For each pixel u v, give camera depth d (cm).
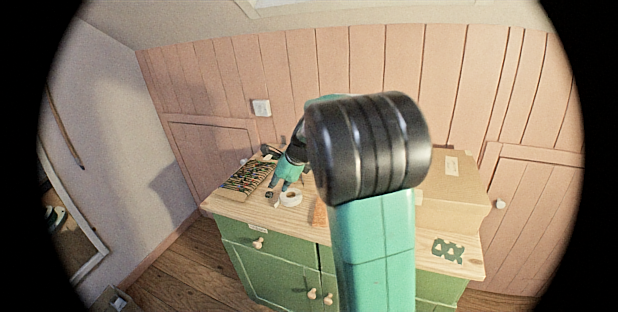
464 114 77.5
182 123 135.8
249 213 76.0
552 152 69.4
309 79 93.0
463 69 70.9
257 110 107.2
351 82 87.3
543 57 59.8
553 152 69.2
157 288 132.3
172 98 130.0
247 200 81.6
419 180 20.2
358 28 76.9
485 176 83.6
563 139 66.9
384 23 73.1
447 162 70.4
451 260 54.7
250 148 123.9
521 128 71.9
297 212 74.5
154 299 125.9
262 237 78.9
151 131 141.2
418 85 79.0
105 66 110.3
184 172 162.0
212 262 147.6
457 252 56.3
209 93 117.2
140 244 140.6
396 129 18.4
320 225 67.7
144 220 142.4
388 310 23.1
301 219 71.8
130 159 130.6
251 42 94.3
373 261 21.4
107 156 117.9
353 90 88.6
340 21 76.5
